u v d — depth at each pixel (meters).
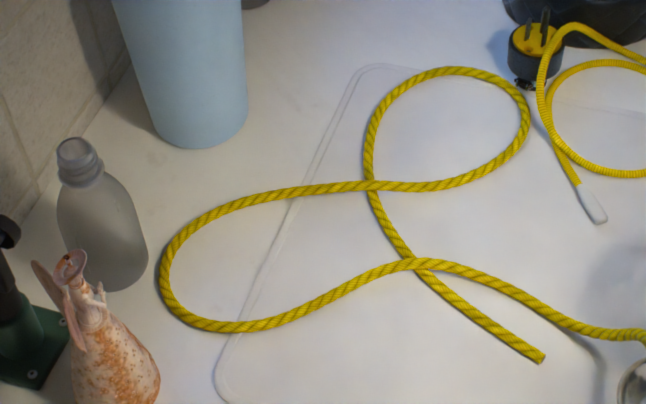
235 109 0.706
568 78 0.748
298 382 0.592
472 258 0.643
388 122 0.725
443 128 0.719
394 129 0.720
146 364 0.579
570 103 0.728
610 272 0.631
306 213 0.674
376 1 0.817
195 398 0.591
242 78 0.699
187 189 0.696
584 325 0.584
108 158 0.719
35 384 0.595
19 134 0.659
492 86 0.744
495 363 0.593
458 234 0.656
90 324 0.538
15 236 0.565
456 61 0.766
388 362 0.597
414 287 0.631
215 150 0.719
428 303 0.623
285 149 0.716
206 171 0.706
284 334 0.614
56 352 0.609
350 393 0.585
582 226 0.655
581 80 0.746
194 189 0.696
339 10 0.812
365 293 0.630
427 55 0.772
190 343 0.615
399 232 0.660
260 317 0.622
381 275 0.628
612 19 0.742
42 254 0.666
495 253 0.645
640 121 0.713
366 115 0.731
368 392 0.585
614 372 0.585
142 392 0.577
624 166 0.687
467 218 0.665
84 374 0.557
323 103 0.744
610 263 0.635
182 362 0.607
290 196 0.680
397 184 0.670
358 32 0.794
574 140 0.705
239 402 0.585
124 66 0.775
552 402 0.575
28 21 0.640
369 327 0.614
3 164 0.648
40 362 0.605
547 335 0.604
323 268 0.644
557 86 0.735
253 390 0.590
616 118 0.716
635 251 0.640
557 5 0.745
